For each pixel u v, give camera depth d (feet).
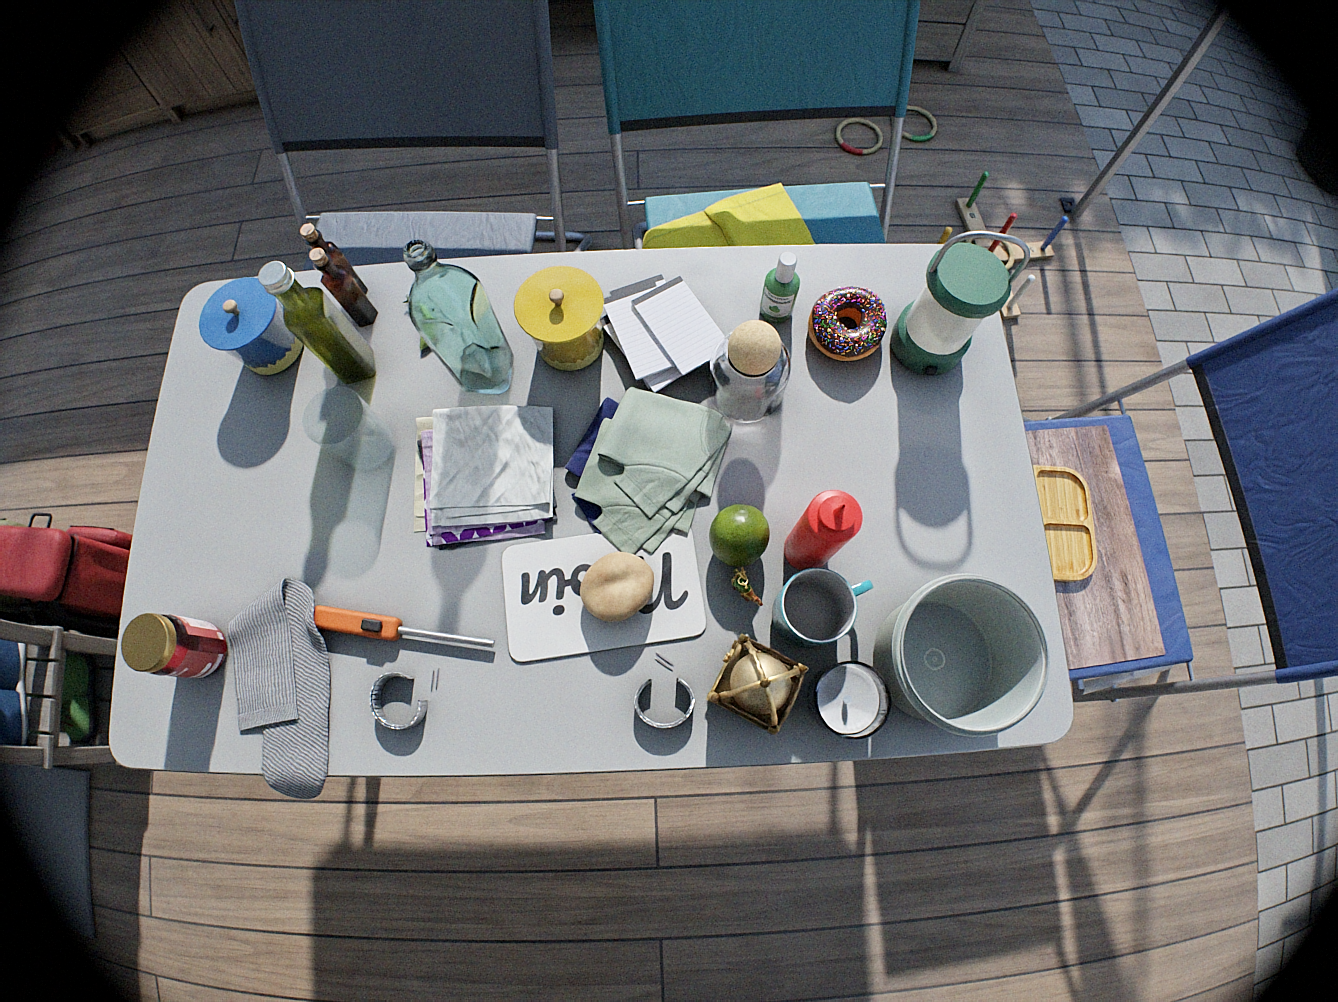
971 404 2.768
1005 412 2.760
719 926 4.239
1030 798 4.465
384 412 2.737
